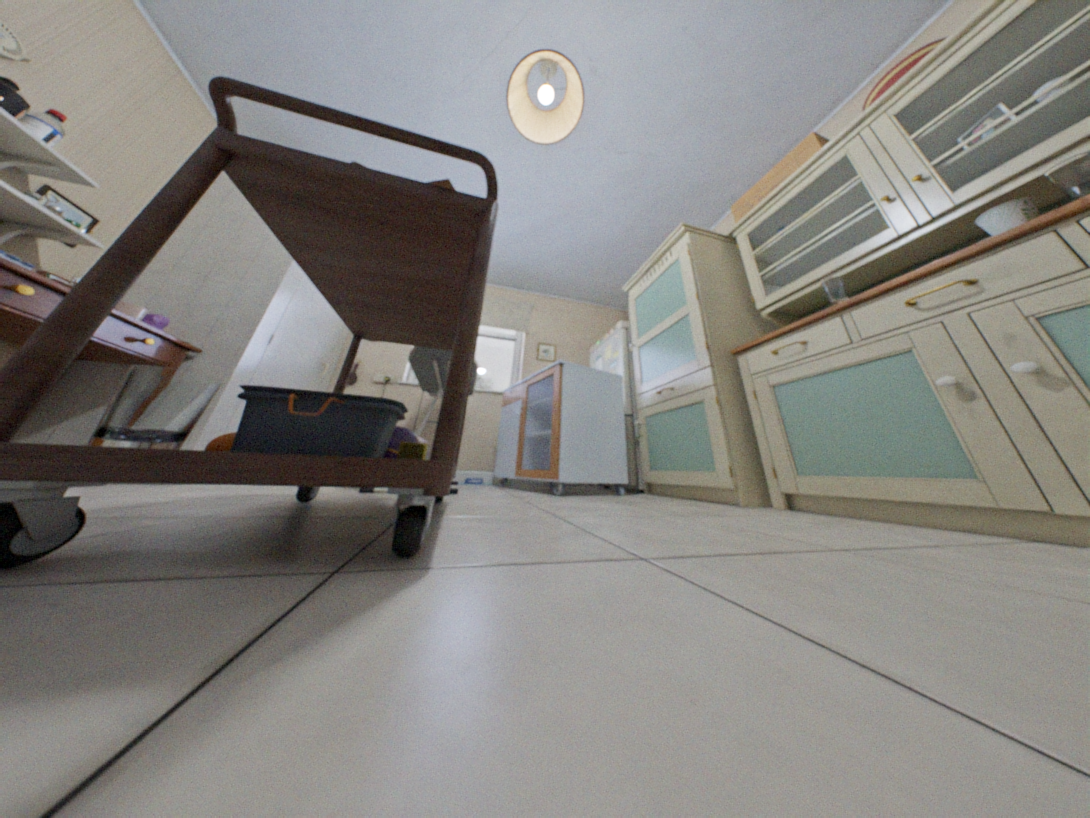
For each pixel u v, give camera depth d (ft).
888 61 4.345
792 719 0.428
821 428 3.154
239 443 1.236
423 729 0.390
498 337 9.804
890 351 2.707
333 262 2.119
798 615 0.760
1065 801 0.329
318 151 5.908
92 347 3.407
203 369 4.350
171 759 0.340
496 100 4.990
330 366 7.371
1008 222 2.229
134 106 4.206
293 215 1.729
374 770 0.335
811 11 3.924
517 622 0.674
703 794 0.322
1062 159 2.384
